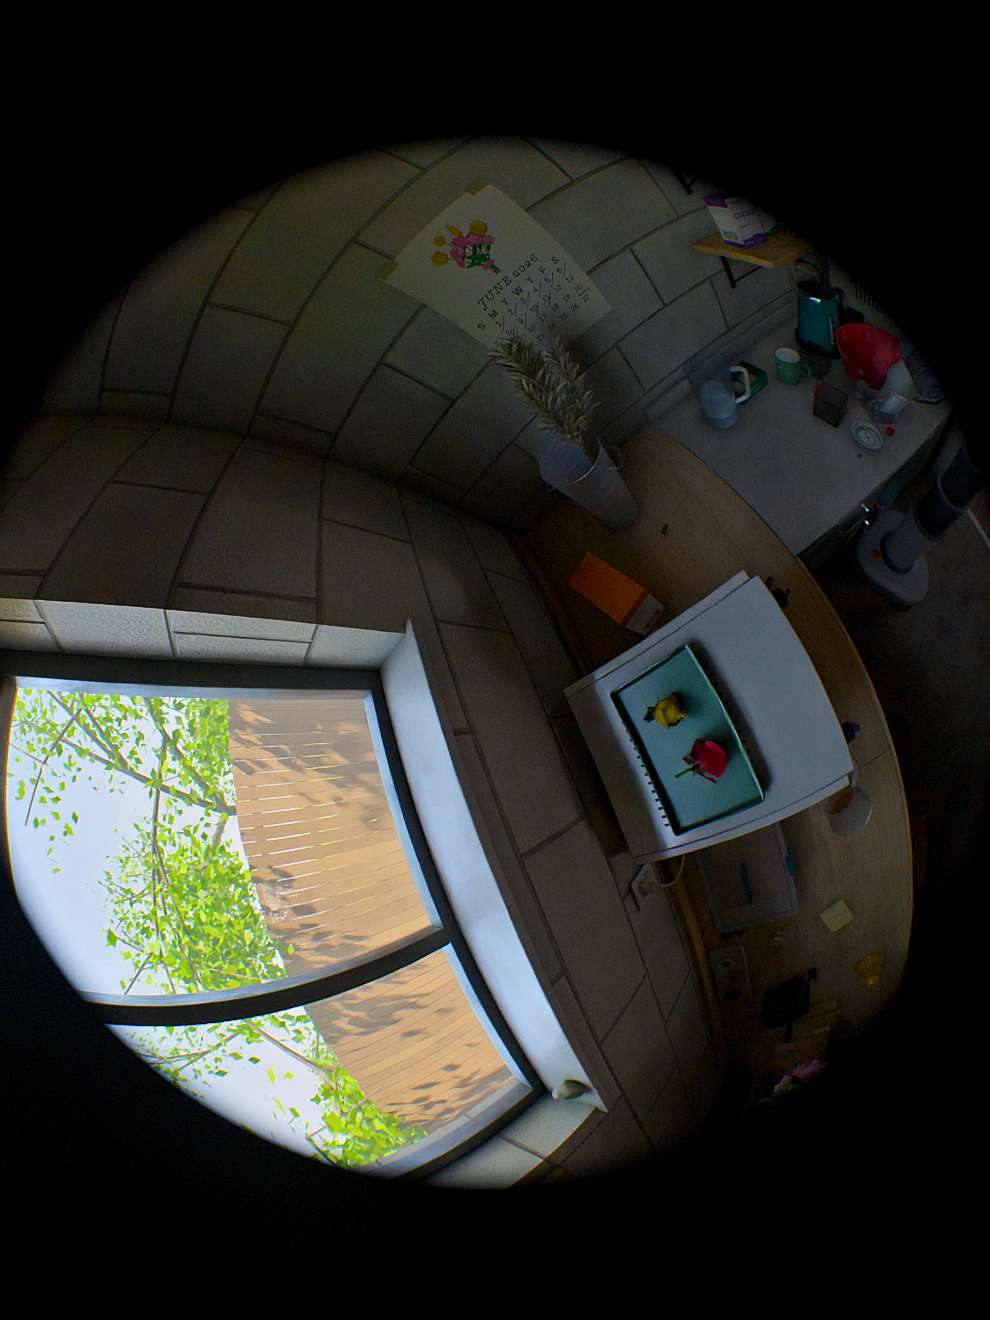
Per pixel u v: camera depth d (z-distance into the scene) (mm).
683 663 402
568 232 178
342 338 323
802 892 344
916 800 375
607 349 465
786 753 288
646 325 394
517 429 652
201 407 290
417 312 323
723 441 541
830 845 330
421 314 329
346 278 210
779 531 475
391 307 298
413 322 341
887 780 255
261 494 378
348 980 213
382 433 554
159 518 229
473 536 806
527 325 393
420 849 389
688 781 379
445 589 581
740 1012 298
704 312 326
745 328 336
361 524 515
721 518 579
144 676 232
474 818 335
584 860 433
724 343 407
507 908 287
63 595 106
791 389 350
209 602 257
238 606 284
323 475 513
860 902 209
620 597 578
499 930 290
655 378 547
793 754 280
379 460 615
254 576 315
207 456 319
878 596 642
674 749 401
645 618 642
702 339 410
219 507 310
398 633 442
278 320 230
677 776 356
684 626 412
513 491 845
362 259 184
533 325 394
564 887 376
